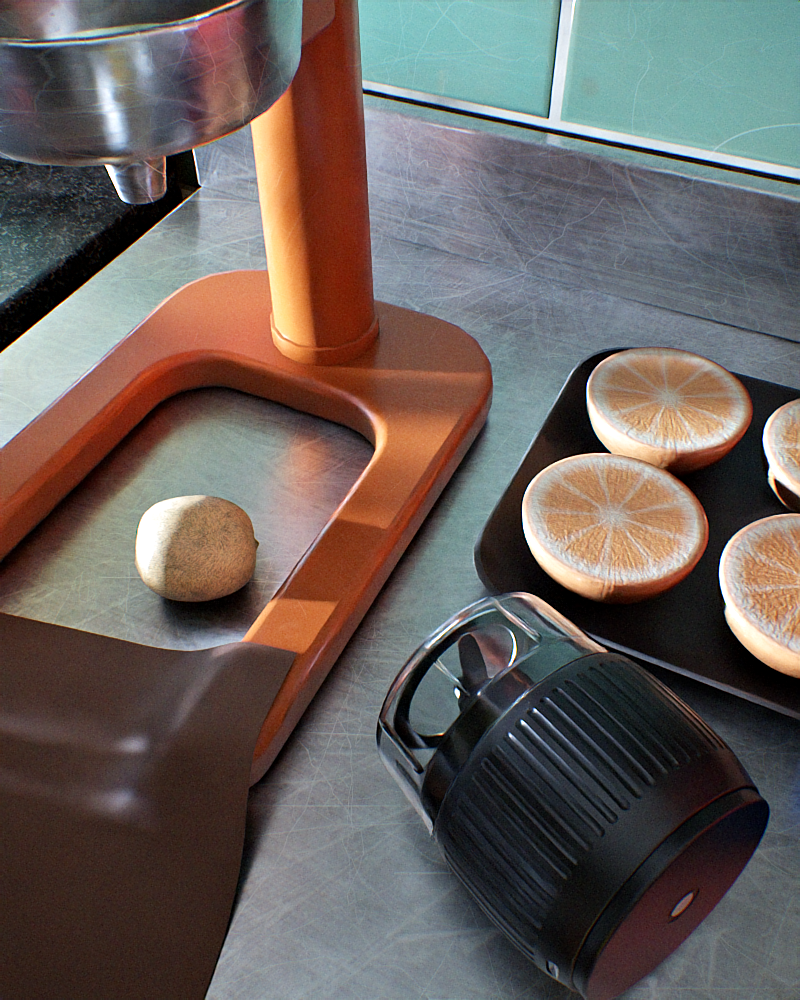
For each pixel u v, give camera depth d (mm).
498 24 502
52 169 662
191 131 266
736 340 525
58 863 334
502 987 306
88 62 242
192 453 472
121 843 337
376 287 565
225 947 315
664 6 460
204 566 385
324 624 372
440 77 536
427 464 430
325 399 471
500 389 501
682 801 255
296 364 480
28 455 438
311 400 476
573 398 470
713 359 514
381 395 463
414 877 329
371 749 362
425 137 541
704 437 420
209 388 505
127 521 442
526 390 500
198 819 332
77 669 388
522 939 269
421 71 538
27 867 333
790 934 315
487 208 553
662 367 453
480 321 541
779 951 312
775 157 483
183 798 335
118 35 240
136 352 488
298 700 356
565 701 275
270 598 411
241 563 392
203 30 248
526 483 431
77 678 385
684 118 490
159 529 386
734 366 510
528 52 504
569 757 263
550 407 491
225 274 534
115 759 358
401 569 420
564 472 407
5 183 650
